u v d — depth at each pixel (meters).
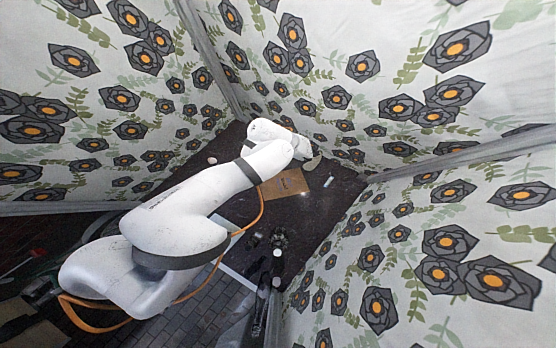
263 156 0.273
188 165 0.865
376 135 0.500
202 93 0.642
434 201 0.383
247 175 0.261
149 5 0.367
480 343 0.178
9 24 0.264
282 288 0.694
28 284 1.475
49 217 1.235
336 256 0.554
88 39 0.335
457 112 0.316
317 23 0.298
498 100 0.266
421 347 0.214
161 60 0.459
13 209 0.412
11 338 1.007
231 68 0.565
